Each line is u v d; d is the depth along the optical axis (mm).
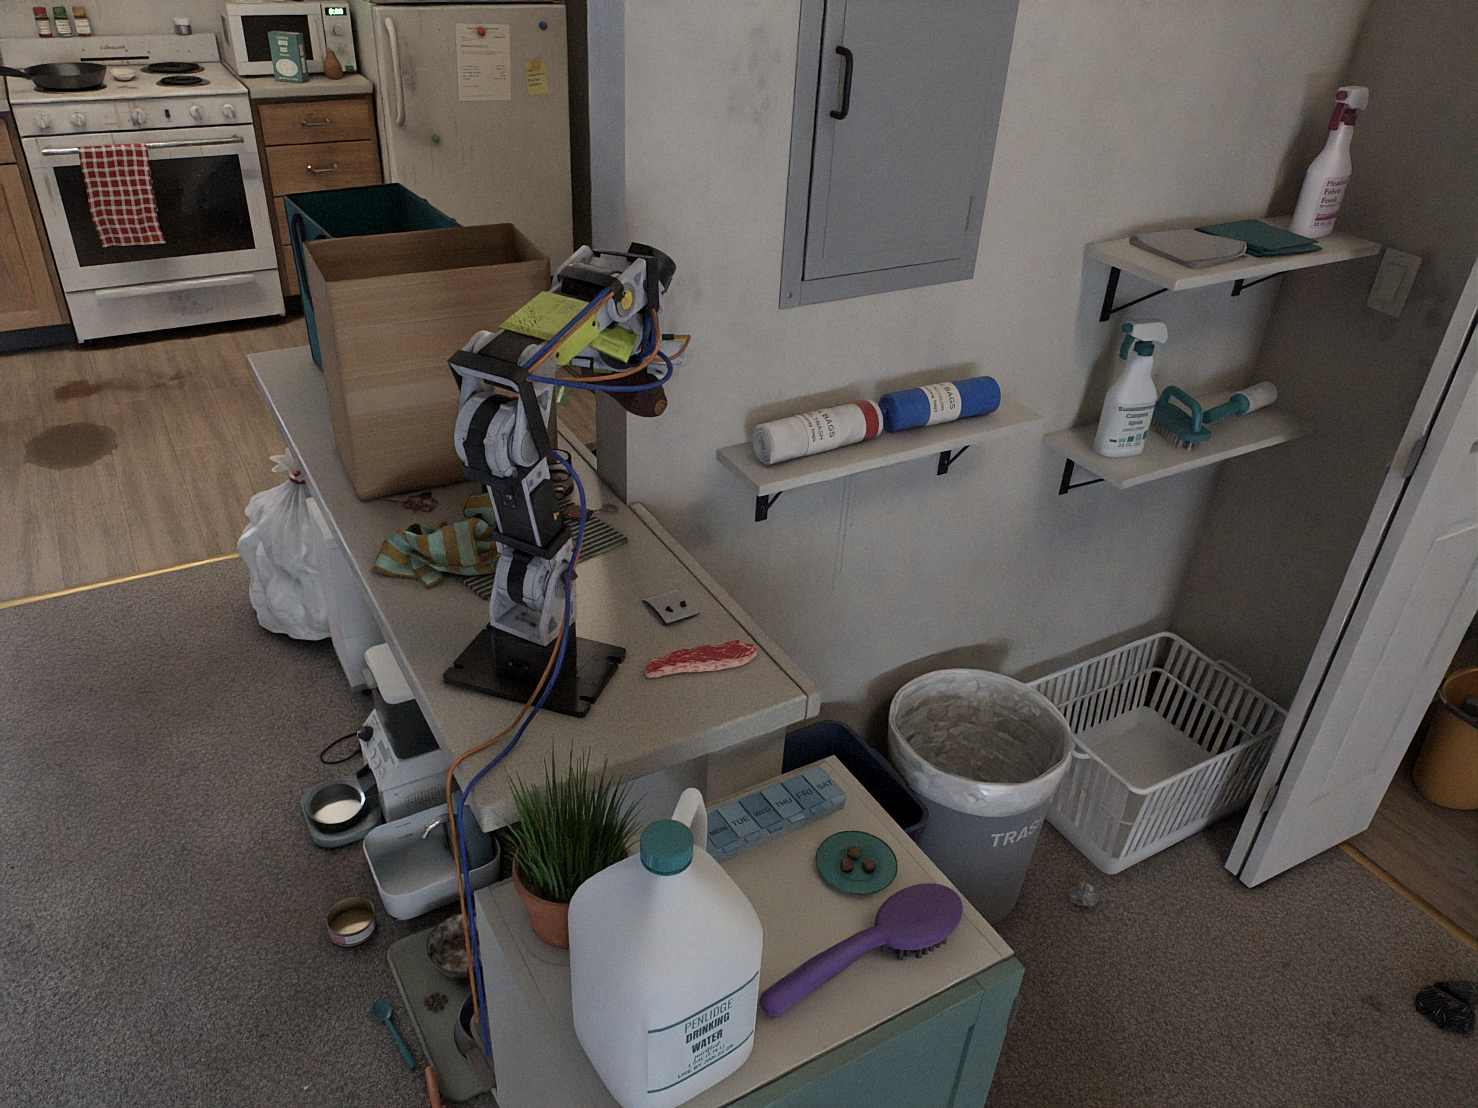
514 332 1117
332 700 2638
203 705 2598
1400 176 1984
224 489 3433
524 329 1115
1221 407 2144
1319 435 2240
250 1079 1835
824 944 1135
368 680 2186
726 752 1348
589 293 1172
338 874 2203
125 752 2455
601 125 1433
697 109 1412
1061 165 1775
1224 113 1907
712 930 908
